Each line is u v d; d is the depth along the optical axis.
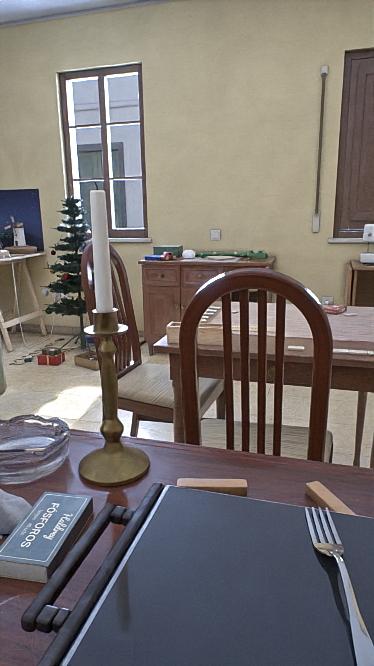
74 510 0.503
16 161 4.219
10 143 4.192
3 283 4.592
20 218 4.350
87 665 0.306
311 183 3.544
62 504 0.514
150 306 3.675
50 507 0.509
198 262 3.445
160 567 0.389
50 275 4.414
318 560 0.393
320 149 3.437
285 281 0.896
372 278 3.546
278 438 1.087
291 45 3.352
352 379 1.369
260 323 0.960
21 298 4.575
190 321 0.988
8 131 4.168
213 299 0.949
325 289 3.710
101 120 3.946
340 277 3.654
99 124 3.970
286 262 3.746
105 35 3.714
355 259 3.588
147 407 1.801
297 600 0.354
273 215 3.684
